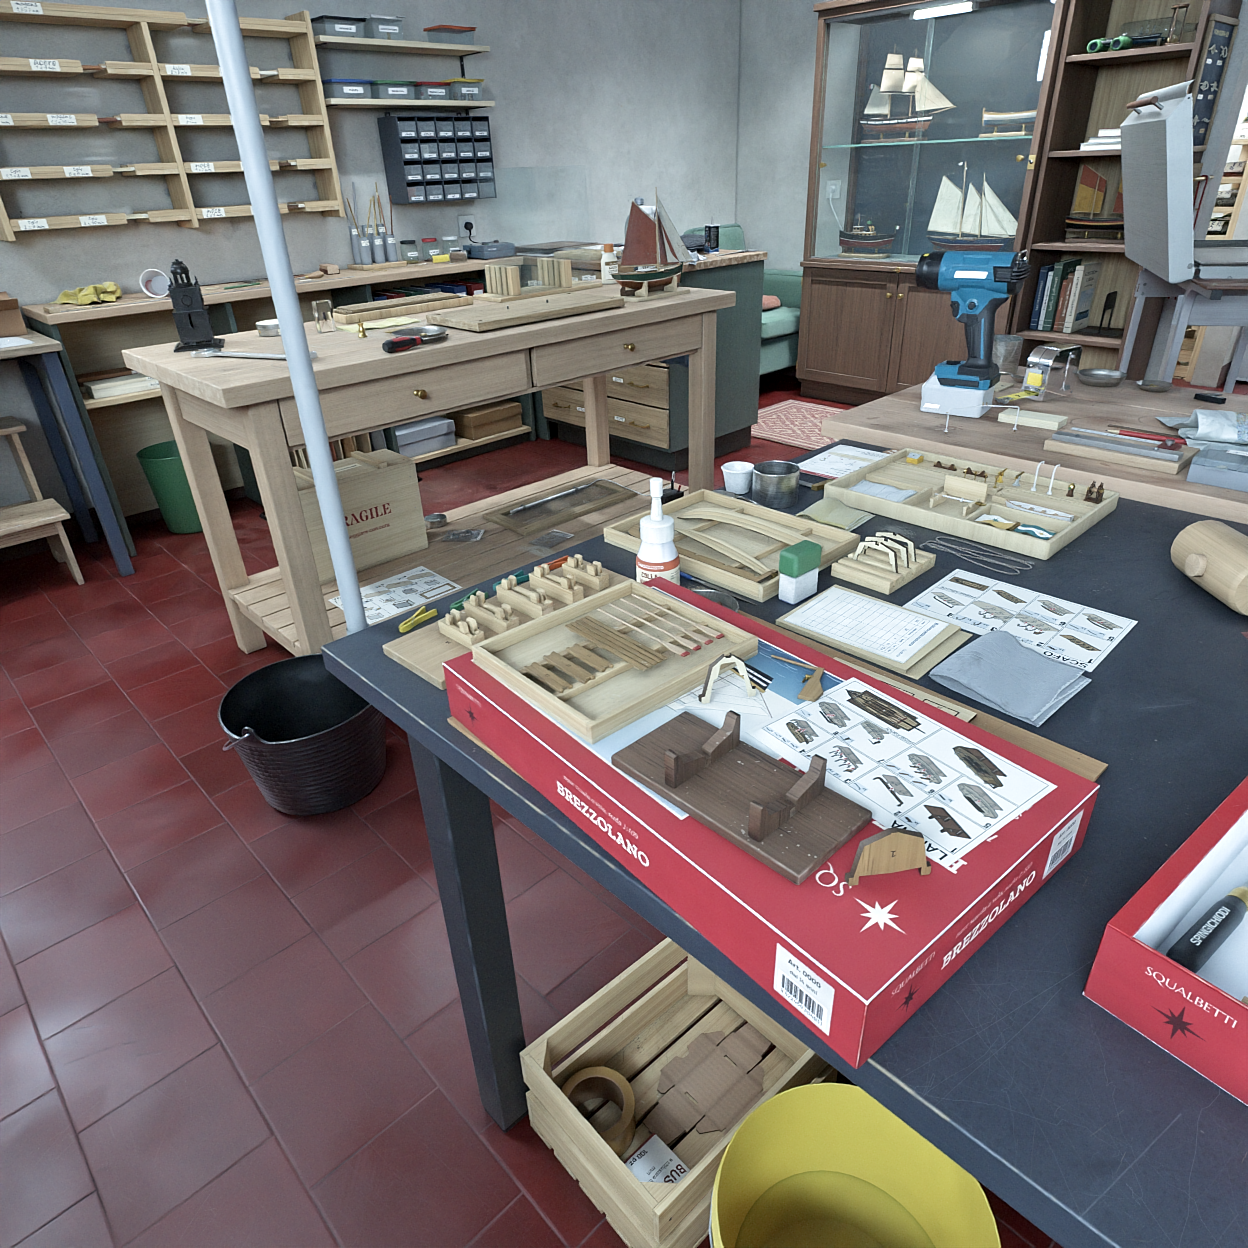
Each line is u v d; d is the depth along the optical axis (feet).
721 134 15.263
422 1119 3.828
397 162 11.021
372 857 5.308
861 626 2.603
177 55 9.322
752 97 15.056
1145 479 3.516
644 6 13.262
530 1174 3.601
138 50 8.877
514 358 6.648
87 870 5.300
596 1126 3.742
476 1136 3.752
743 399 12.081
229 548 7.206
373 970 4.554
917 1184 3.029
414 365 5.955
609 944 4.648
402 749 6.292
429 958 4.610
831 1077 3.738
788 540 3.144
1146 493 3.484
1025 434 4.128
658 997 4.119
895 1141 3.053
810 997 1.379
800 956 1.362
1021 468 3.822
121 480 10.292
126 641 7.939
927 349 13.049
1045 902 1.651
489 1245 3.370
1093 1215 1.165
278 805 5.618
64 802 5.894
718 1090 3.858
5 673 7.497
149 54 8.732
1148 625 2.582
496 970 3.302
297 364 2.362
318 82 9.920
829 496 3.591
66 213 9.102
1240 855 1.724
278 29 9.460
